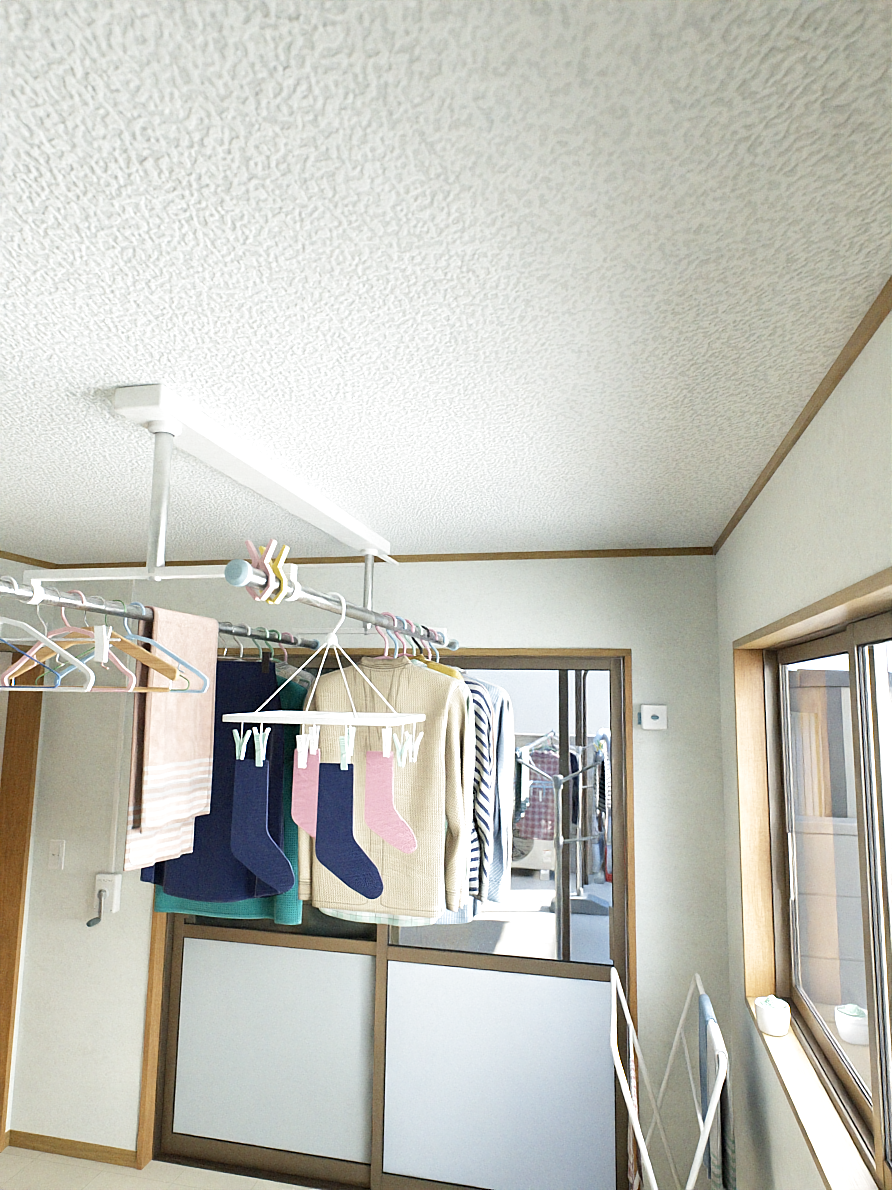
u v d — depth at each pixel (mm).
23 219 890
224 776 2136
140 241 930
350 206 857
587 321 1110
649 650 2735
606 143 753
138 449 1733
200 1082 3005
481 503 2168
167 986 3061
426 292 1037
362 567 3025
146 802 1793
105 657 1468
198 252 951
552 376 1302
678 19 614
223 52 653
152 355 1246
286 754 2185
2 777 3200
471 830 2053
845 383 1208
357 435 1615
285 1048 2947
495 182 813
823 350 1189
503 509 2233
